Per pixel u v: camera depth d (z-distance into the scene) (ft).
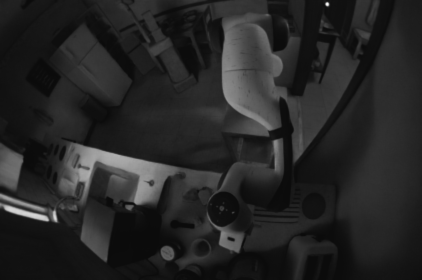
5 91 2.724
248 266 1.435
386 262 0.403
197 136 6.381
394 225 0.512
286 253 1.646
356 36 4.899
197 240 1.995
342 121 1.851
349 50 6.140
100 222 1.432
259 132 2.874
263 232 1.915
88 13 6.215
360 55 5.583
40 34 3.772
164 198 2.383
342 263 1.042
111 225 1.384
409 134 0.528
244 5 5.938
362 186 1.178
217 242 2.017
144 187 2.713
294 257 1.318
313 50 3.807
